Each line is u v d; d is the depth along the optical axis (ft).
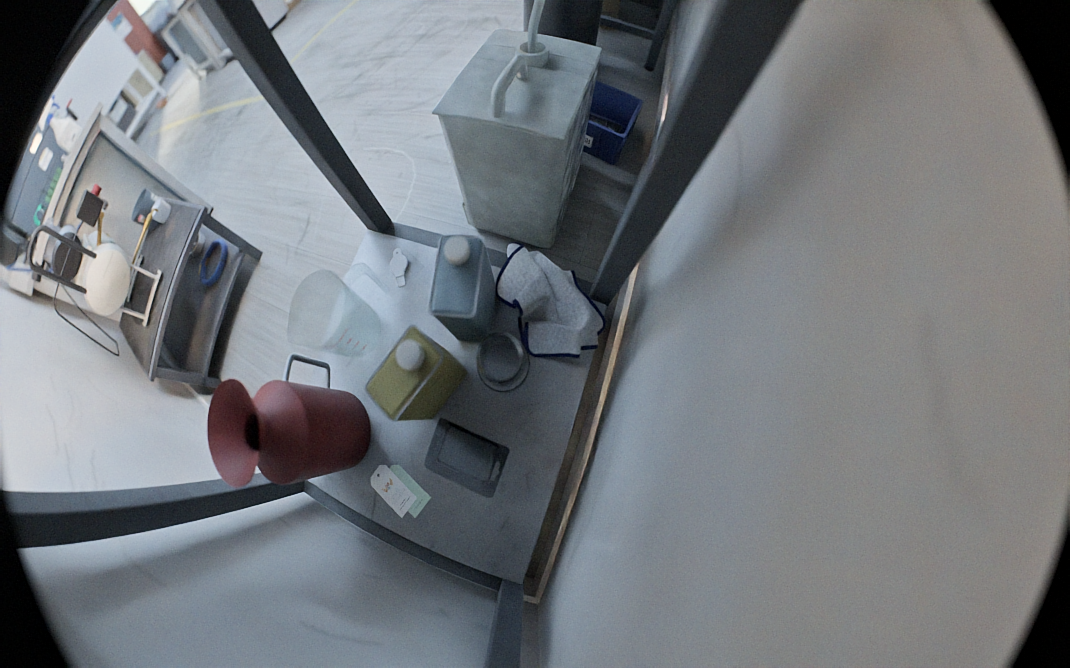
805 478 0.358
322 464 1.250
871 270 0.296
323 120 1.067
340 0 3.581
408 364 1.180
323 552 1.413
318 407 1.255
